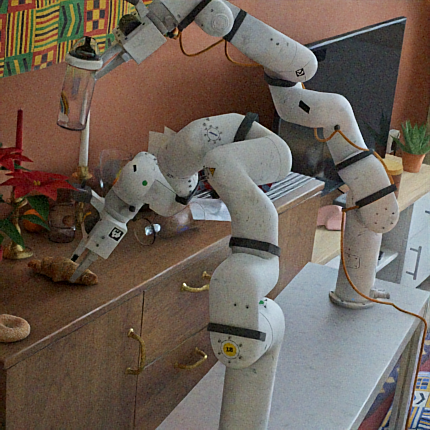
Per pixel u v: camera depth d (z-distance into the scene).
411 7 4.900
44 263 2.522
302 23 3.984
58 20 2.620
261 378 2.163
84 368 2.448
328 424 2.390
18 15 2.479
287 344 2.704
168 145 2.222
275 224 2.083
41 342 2.265
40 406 2.331
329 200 4.115
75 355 2.401
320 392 2.511
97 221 2.463
